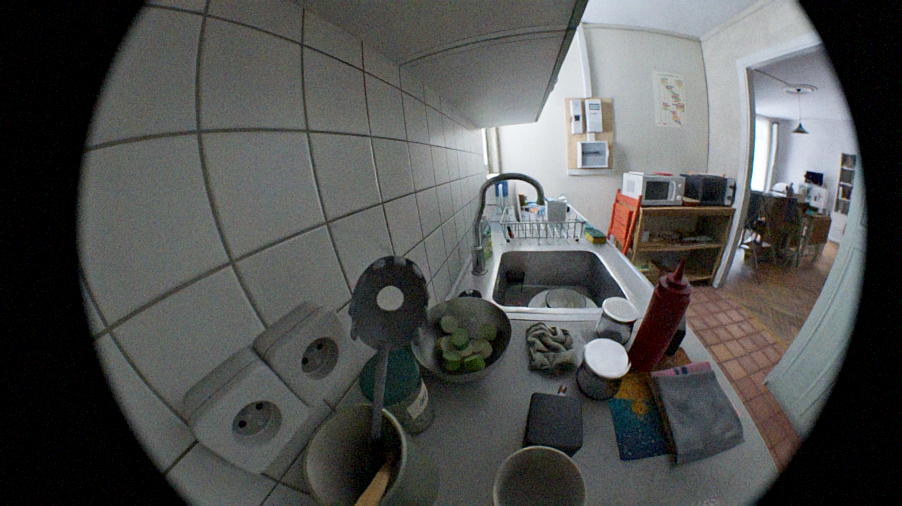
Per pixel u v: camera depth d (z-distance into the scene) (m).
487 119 0.809
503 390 0.256
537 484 0.119
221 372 0.061
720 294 1.091
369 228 0.248
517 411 0.220
